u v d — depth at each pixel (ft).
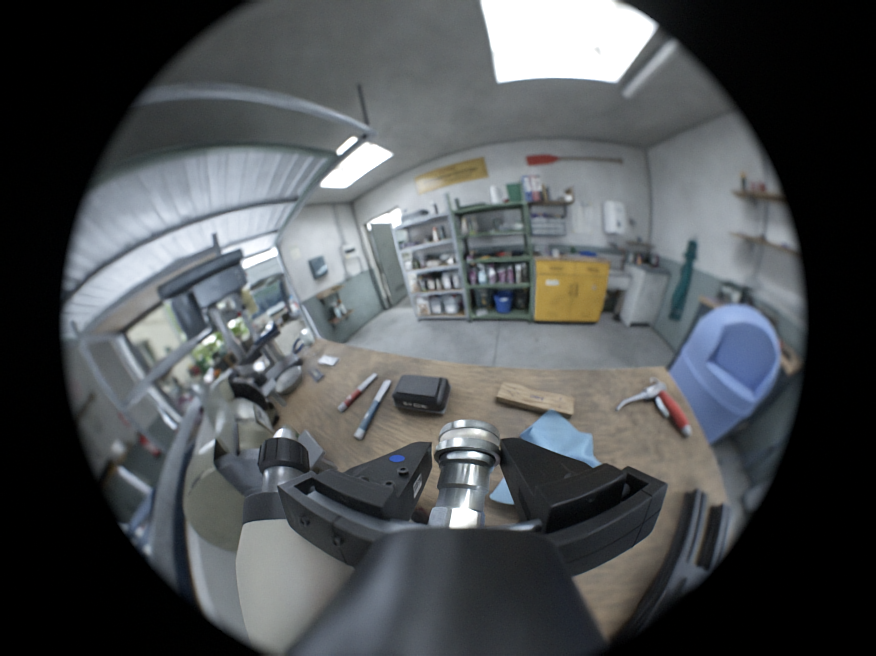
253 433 0.359
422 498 0.496
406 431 0.891
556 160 3.164
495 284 6.348
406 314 10.190
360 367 1.594
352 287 9.109
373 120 1.995
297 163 1.464
